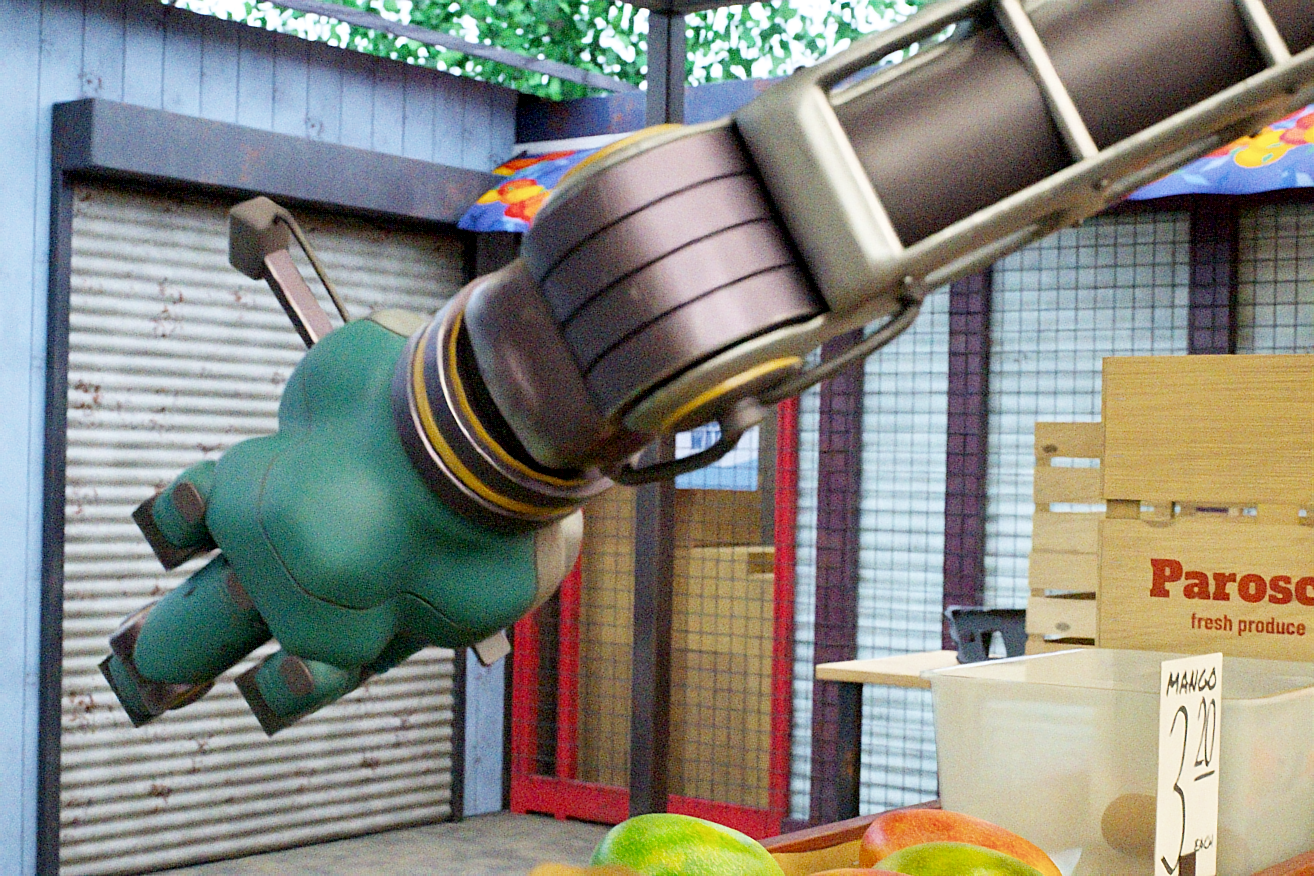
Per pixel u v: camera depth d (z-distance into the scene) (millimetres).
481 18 12913
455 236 7296
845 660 6680
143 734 6177
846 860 1372
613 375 619
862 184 618
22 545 5856
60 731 5912
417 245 7105
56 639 5896
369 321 746
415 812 7145
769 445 8832
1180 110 634
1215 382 1598
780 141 624
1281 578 1564
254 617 755
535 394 663
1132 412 1638
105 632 6063
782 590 6828
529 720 7494
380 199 6711
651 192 611
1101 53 621
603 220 612
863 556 6746
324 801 6787
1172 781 1109
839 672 4018
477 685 7440
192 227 6297
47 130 5897
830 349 6730
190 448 6315
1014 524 6428
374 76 6957
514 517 702
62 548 5908
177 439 6265
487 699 7480
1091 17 625
